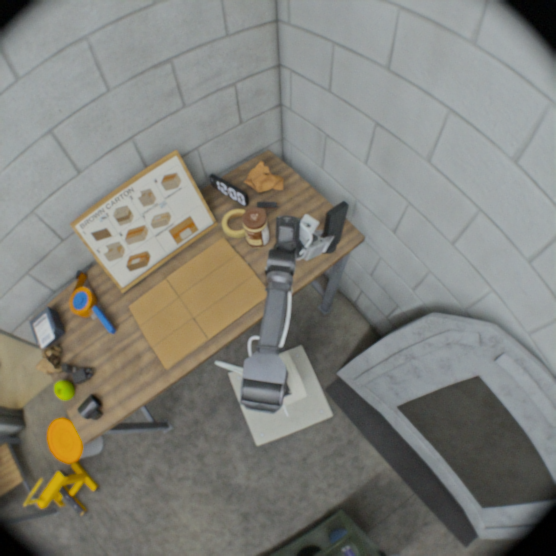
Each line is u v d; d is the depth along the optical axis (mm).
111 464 1639
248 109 1143
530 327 763
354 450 1635
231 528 1471
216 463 1648
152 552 1384
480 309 959
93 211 960
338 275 1482
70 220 980
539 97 388
